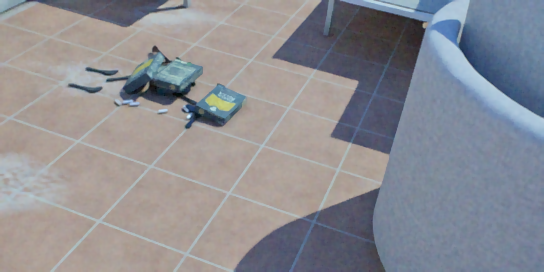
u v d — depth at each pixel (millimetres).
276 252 1660
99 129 2056
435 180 1291
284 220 1773
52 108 2131
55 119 2077
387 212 1551
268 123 2206
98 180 1831
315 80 2526
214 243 1662
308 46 2799
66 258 1558
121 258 1579
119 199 1770
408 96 1477
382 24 3124
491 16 1334
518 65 1272
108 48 2561
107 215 1708
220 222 1736
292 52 2727
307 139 2146
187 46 2660
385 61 2756
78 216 1692
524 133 1056
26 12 2768
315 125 2231
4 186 1762
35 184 1784
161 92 2280
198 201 1802
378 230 1629
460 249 1268
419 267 1407
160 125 2117
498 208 1152
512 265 1179
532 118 1074
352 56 2762
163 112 2190
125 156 1946
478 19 1385
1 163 1848
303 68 2606
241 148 2055
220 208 1786
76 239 1617
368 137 2202
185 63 2366
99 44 2582
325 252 1681
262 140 2110
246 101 2320
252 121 2206
